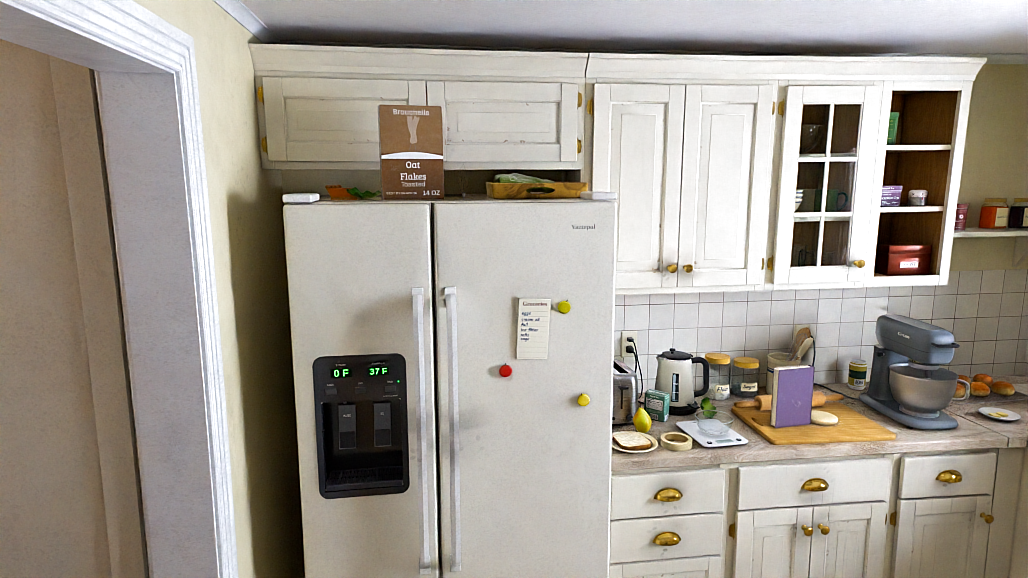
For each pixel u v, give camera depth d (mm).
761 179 2324
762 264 2400
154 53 1257
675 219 2303
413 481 1856
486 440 1867
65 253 1421
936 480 2299
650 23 2051
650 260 2317
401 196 1967
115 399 1480
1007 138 2802
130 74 1357
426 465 1788
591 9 1872
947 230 2488
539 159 2196
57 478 1499
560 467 1916
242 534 1774
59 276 1427
